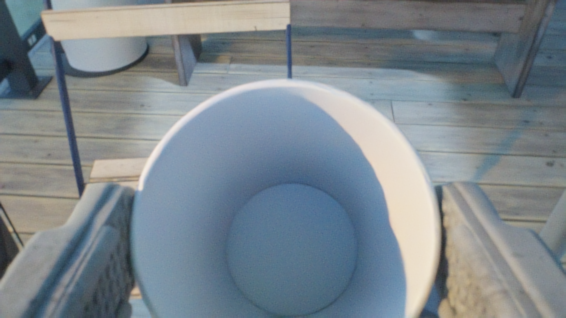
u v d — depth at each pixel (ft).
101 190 0.384
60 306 0.270
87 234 0.333
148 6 2.495
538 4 5.226
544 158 5.069
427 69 6.393
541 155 5.113
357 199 0.594
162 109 5.811
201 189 0.525
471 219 0.350
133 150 5.265
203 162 0.492
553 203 4.595
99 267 0.311
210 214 0.581
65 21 2.502
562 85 6.094
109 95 6.051
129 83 6.248
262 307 0.642
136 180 2.882
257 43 6.967
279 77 6.293
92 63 6.276
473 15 5.638
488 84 6.115
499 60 6.345
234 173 0.574
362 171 0.522
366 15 5.755
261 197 0.679
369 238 0.592
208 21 2.557
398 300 0.413
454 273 0.368
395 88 6.070
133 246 0.392
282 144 0.547
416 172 0.403
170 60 6.652
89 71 6.363
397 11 5.686
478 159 5.072
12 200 4.730
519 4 5.493
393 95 5.958
